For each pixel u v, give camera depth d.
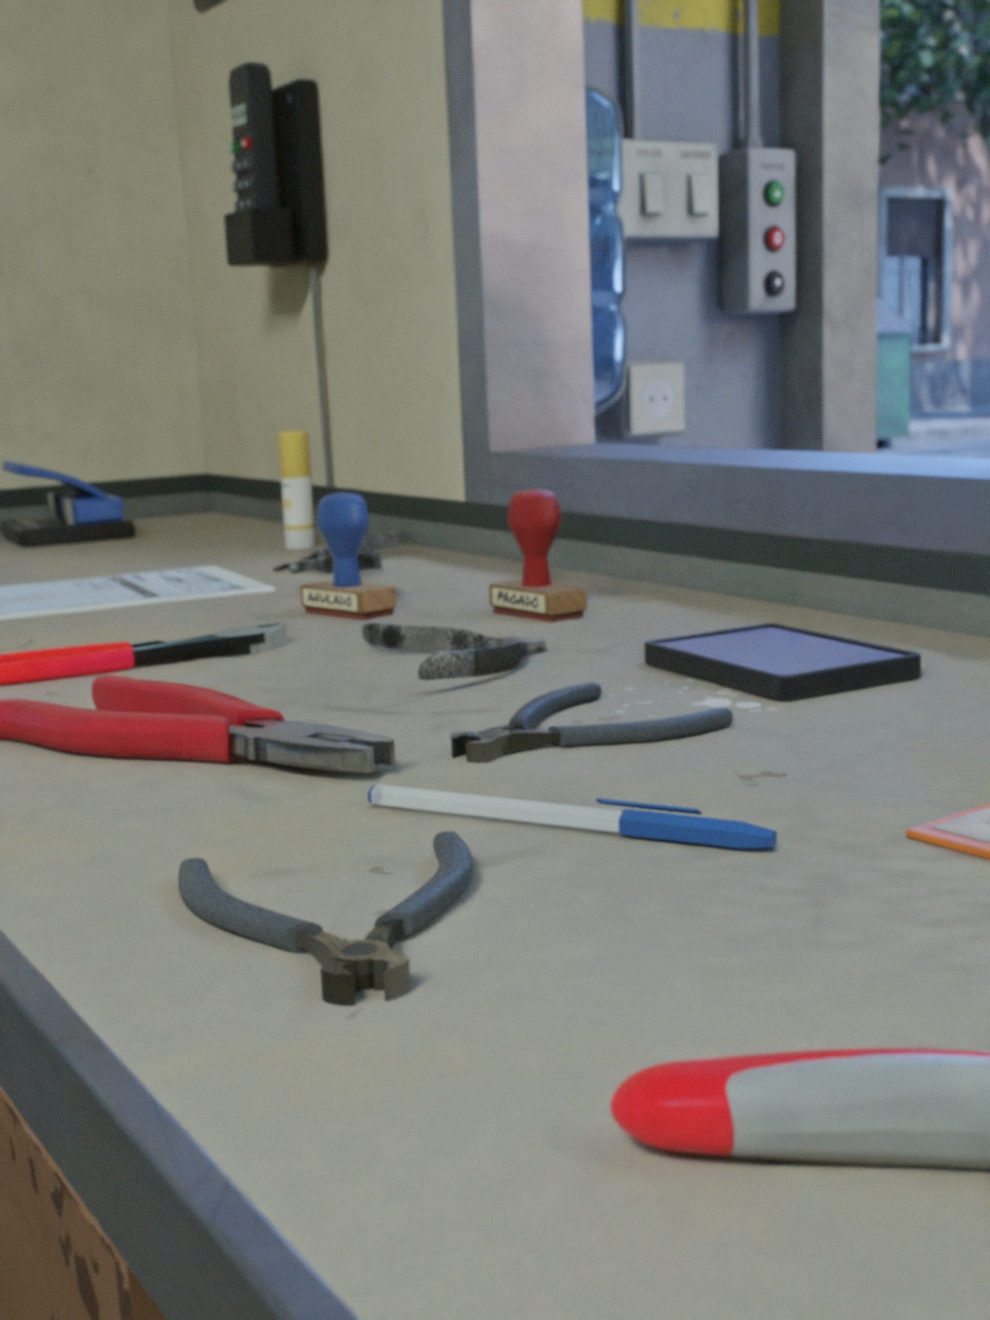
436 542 1.285
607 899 0.443
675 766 0.580
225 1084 0.339
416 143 1.226
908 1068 0.289
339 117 1.328
